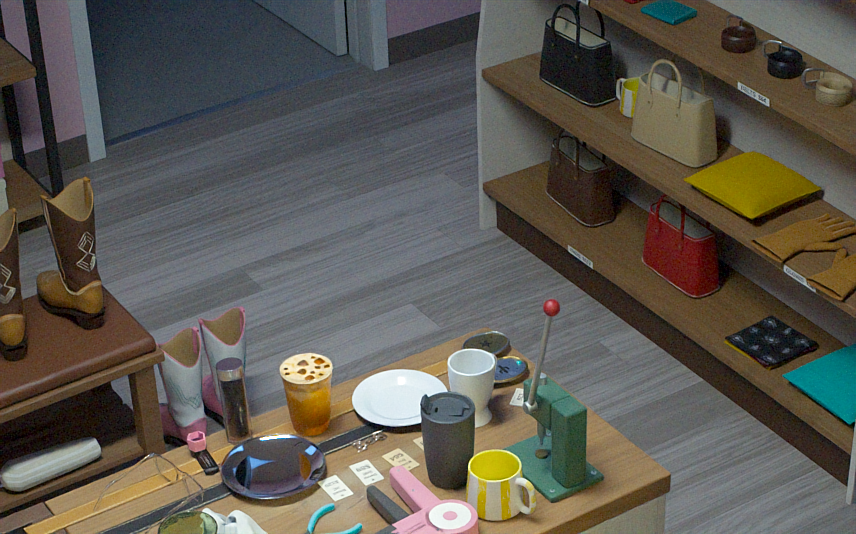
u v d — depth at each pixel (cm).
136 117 629.6
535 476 323.9
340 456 331.5
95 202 585.7
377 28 641.5
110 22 690.6
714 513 460.7
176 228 571.5
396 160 600.3
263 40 673.1
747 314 498.3
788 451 479.0
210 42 673.4
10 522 319.8
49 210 423.7
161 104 636.3
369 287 542.5
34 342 441.2
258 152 607.2
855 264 443.5
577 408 313.3
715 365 496.3
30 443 462.8
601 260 520.3
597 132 501.7
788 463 475.2
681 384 502.3
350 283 544.4
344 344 520.5
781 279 499.8
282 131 617.9
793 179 466.8
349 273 548.6
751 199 460.6
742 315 498.0
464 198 580.4
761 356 480.1
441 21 656.6
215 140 614.6
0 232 426.3
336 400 344.4
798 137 471.6
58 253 432.3
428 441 318.2
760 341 485.4
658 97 484.0
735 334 487.9
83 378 436.3
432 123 619.2
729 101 489.7
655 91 484.2
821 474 471.5
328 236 565.0
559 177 537.9
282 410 342.4
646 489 324.0
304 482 325.0
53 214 423.6
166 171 599.5
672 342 509.5
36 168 596.5
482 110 540.9
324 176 593.5
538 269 547.8
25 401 429.9
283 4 679.3
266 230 568.8
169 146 612.6
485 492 313.4
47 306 450.7
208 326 478.2
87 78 588.9
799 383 466.6
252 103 634.4
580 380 504.7
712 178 468.6
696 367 504.2
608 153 495.1
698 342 491.8
